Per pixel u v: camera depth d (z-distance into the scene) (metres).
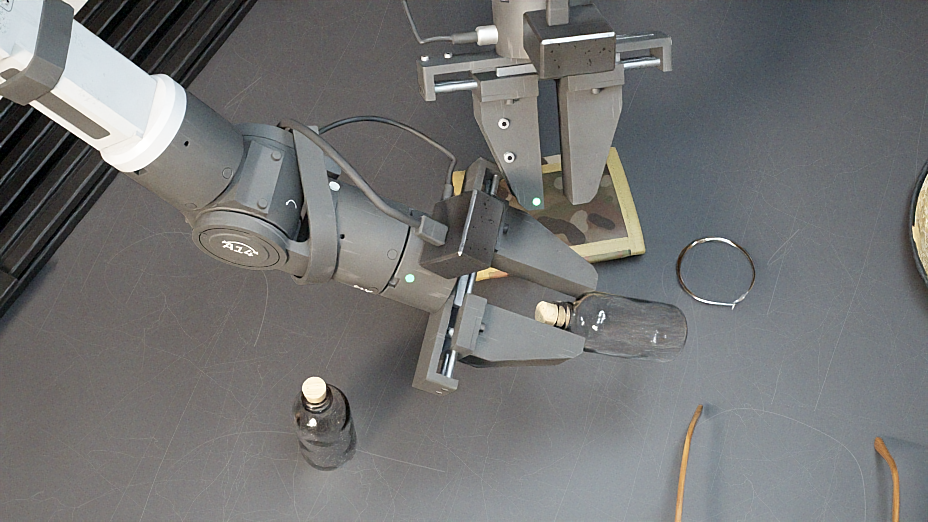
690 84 1.140
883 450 0.960
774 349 1.019
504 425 0.993
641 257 1.059
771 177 1.093
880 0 1.181
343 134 1.122
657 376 1.009
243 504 0.967
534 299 1.043
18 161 1.079
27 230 1.052
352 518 0.960
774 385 1.004
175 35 1.137
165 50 1.130
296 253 0.815
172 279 1.058
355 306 1.043
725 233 1.069
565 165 0.854
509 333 0.857
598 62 0.752
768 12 1.176
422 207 1.086
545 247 0.882
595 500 0.963
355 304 1.044
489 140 0.827
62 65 0.708
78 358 1.026
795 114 1.123
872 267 1.051
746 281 1.047
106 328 1.038
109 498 0.971
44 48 0.702
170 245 1.073
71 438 0.994
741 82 1.140
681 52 1.157
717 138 1.113
